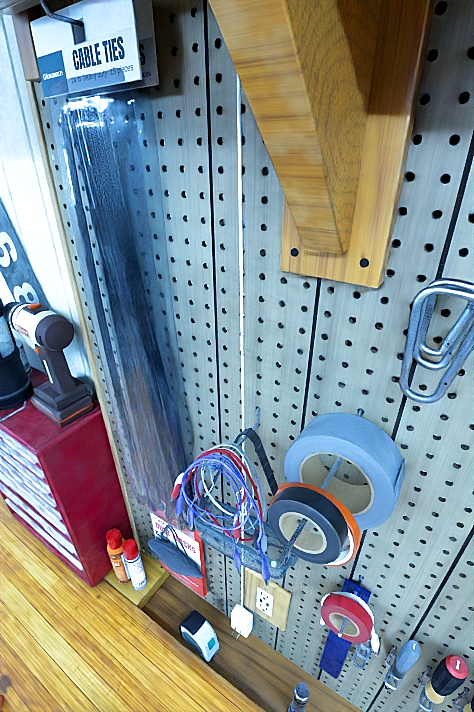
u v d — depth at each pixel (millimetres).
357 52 211
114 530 819
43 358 651
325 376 396
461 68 230
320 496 297
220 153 352
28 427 694
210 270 422
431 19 224
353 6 191
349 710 694
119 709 673
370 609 529
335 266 317
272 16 148
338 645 604
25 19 387
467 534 381
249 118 322
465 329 281
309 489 303
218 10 154
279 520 313
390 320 330
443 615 452
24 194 607
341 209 261
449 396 332
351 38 199
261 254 378
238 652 785
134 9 288
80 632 789
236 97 320
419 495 394
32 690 696
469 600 418
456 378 319
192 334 485
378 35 231
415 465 381
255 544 466
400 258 303
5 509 1067
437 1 222
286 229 327
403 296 315
